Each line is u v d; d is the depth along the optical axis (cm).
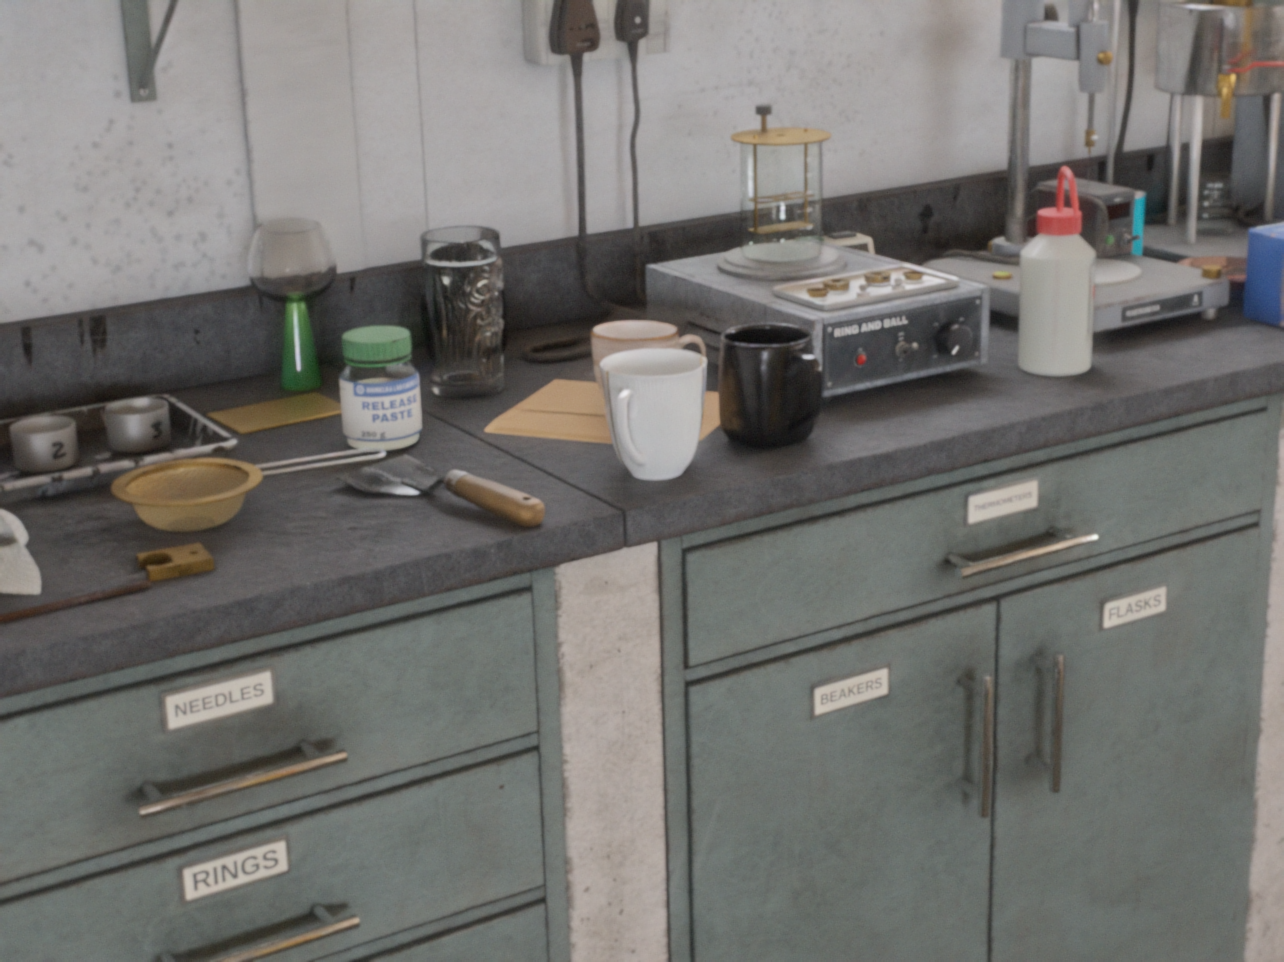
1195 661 229.7
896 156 267.7
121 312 215.9
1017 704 216.7
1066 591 216.4
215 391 220.1
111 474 191.0
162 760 167.0
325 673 172.8
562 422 206.5
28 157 210.1
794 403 194.7
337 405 213.0
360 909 180.4
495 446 200.1
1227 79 253.6
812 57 257.0
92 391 216.3
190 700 166.7
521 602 181.2
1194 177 262.8
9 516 170.2
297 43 221.1
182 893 170.7
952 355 212.9
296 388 219.3
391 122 229.8
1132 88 278.2
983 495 206.6
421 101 231.1
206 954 173.5
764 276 220.6
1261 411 225.6
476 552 174.5
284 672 170.8
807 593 198.0
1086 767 224.6
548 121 240.0
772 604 196.1
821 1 255.7
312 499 186.4
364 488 186.7
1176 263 248.7
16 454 194.8
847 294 213.2
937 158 271.3
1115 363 221.6
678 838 197.7
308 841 175.9
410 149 231.8
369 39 226.1
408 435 198.8
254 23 218.1
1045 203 251.8
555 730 187.0
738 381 194.2
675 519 184.5
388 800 179.1
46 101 209.7
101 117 212.9
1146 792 230.8
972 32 269.1
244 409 212.5
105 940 168.3
